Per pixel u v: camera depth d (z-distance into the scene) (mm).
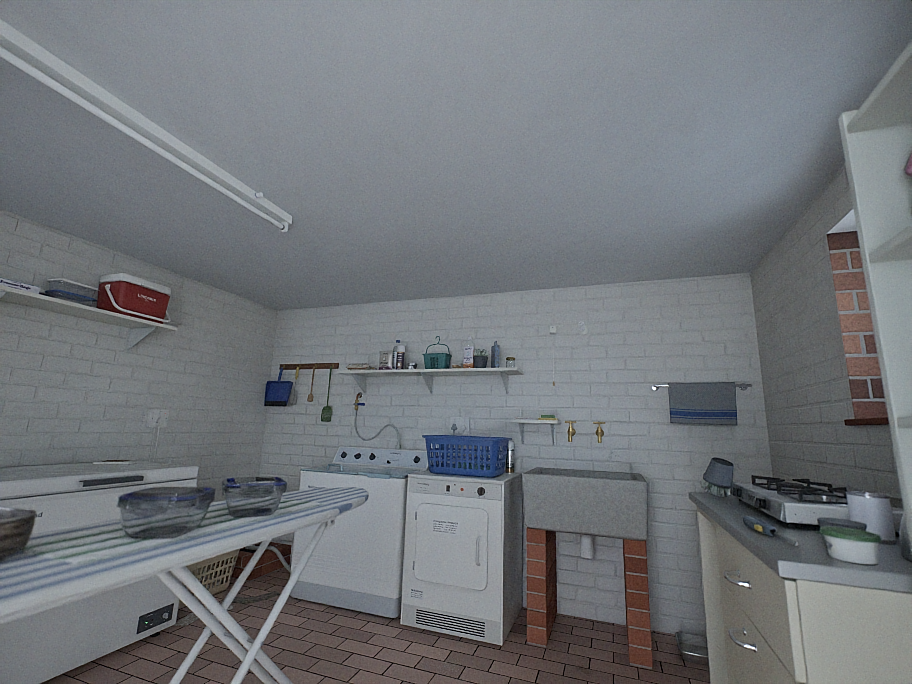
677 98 1302
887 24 1050
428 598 2373
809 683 809
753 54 1144
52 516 1788
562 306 3029
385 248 2479
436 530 2406
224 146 1602
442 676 1944
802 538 1058
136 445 2717
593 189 1806
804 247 1924
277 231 2303
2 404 2126
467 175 1735
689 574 2463
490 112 1385
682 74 1215
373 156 1632
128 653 2048
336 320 3687
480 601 2275
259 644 1072
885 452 1411
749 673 1114
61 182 1888
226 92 1338
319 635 2282
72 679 1832
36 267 2274
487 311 3219
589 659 2131
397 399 3334
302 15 1076
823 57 1146
